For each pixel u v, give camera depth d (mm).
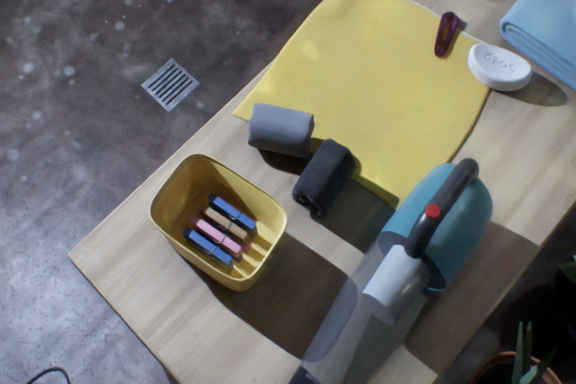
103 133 2071
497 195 1040
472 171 890
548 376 1605
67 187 2000
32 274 1894
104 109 2106
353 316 968
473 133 1084
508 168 1058
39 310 1852
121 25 2235
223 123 1100
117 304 982
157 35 2216
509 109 1101
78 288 1875
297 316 970
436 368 937
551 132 1082
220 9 2254
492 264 996
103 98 2122
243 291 986
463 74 1129
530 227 1018
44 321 1839
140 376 1775
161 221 998
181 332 964
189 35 2213
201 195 1048
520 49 1140
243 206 1030
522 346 1472
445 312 968
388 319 914
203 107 2102
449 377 1760
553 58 1104
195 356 950
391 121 1095
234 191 1018
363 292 914
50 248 1924
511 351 1784
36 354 1804
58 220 1958
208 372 941
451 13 1162
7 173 2022
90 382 1772
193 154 999
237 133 1092
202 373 940
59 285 1879
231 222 995
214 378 937
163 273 1000
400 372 936
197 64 2167
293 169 1064
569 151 1068
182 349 954
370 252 917
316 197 985
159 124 2081
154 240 1021
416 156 1069
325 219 1029
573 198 1036
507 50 1115
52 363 1793
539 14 1120
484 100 1107
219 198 1010
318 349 951
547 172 1054
